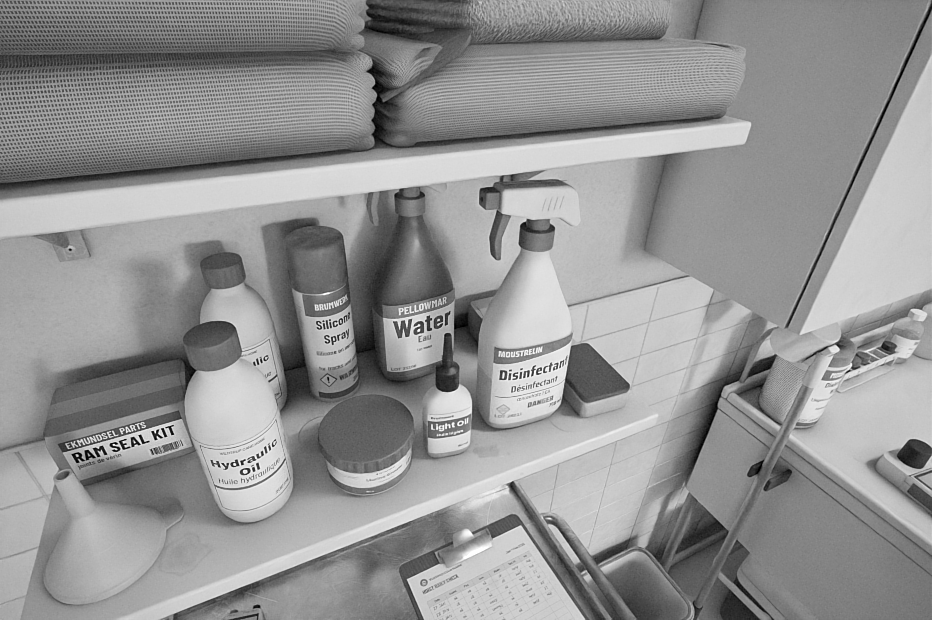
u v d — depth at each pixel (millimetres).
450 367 472
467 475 509
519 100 319
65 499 382
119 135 239
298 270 503
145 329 546
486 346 510
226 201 269
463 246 672
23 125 222
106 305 517
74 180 253
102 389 503
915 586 844
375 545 848
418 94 295
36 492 581
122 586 403
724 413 1131
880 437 1030
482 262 700
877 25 485
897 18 471
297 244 495
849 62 513
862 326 1370
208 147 261
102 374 550
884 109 498
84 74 232
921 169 550
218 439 394
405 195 521
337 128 283
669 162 745
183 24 231
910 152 523
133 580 409
